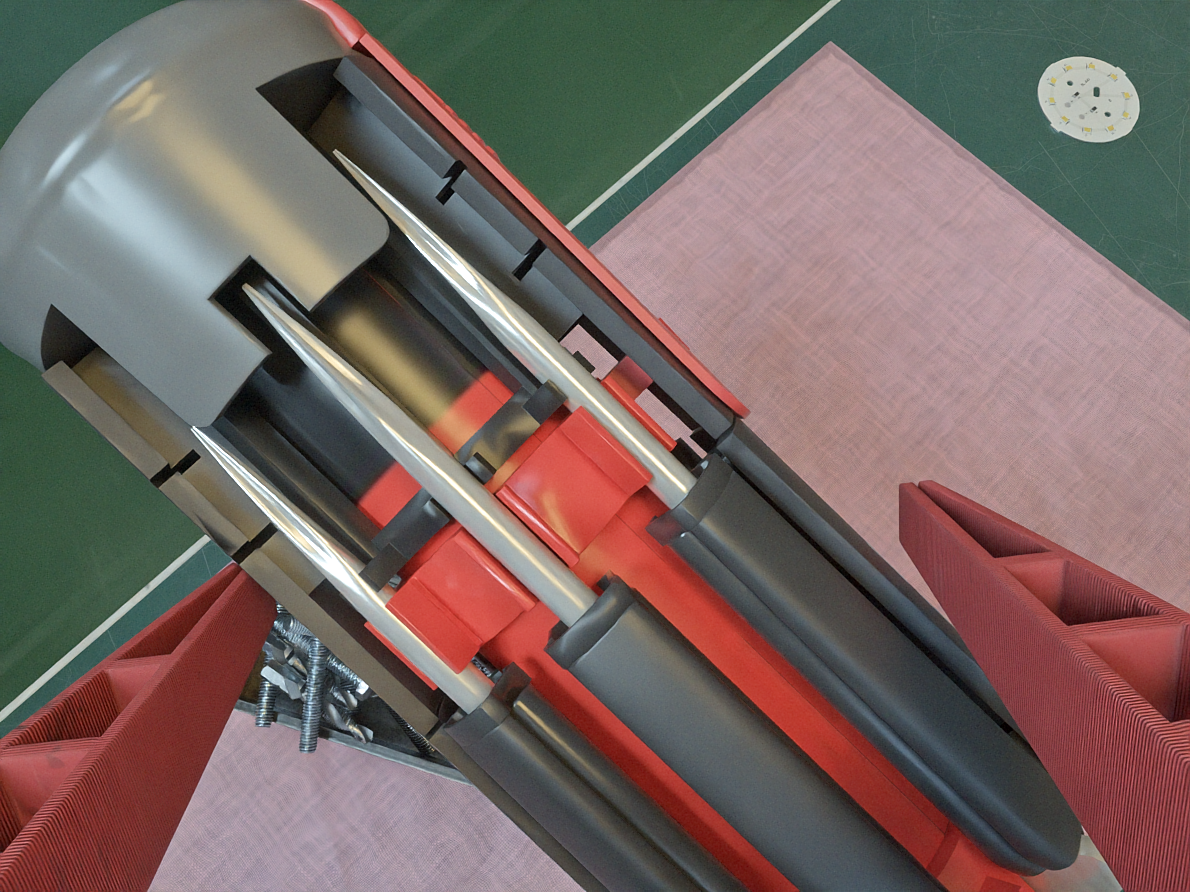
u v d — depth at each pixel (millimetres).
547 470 104
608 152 1285
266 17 99
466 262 102
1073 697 78
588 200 1263
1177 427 377
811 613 102
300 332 96
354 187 98
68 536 1124
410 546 105
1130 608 85
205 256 92
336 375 96
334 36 107
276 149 95
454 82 1319
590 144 1289
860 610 105
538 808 105
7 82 1318
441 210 112
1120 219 406
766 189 409
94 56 92
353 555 106
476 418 106
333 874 327
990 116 422
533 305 113
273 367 105
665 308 392
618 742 111
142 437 111
